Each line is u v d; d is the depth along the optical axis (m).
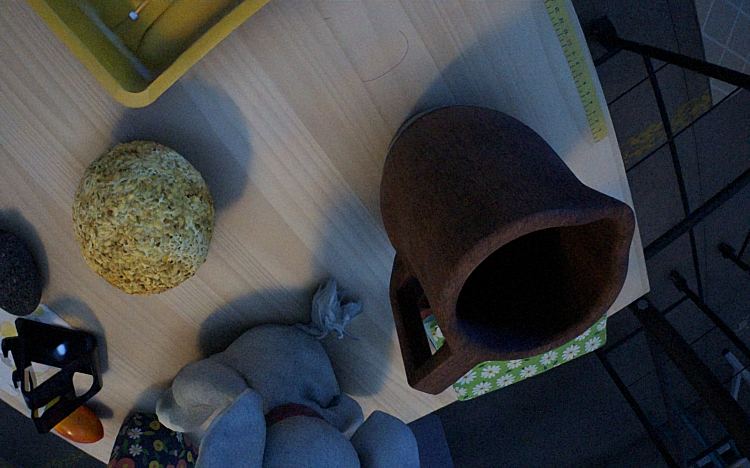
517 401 1.957
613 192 0.398
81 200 0.255
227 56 0.287
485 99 0.332
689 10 1.068
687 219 0.554
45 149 0.296
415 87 0.320
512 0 0.292
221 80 0.295
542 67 0.323
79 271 0.359
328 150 0.337
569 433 2.256
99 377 0.406
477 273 0.312
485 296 0.283
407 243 0.259
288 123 0.321
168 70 0.245
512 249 0.318
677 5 1.058
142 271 0.267
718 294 1.821
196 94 0.298
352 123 0.328
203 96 0.299
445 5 0.290
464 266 0.192
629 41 0.954
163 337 0.414
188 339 0.419
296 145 0.331
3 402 1.538
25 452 1.757
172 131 0.309
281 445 0.293
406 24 0.294
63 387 0.353
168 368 0.438
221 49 0.284
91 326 0.395
